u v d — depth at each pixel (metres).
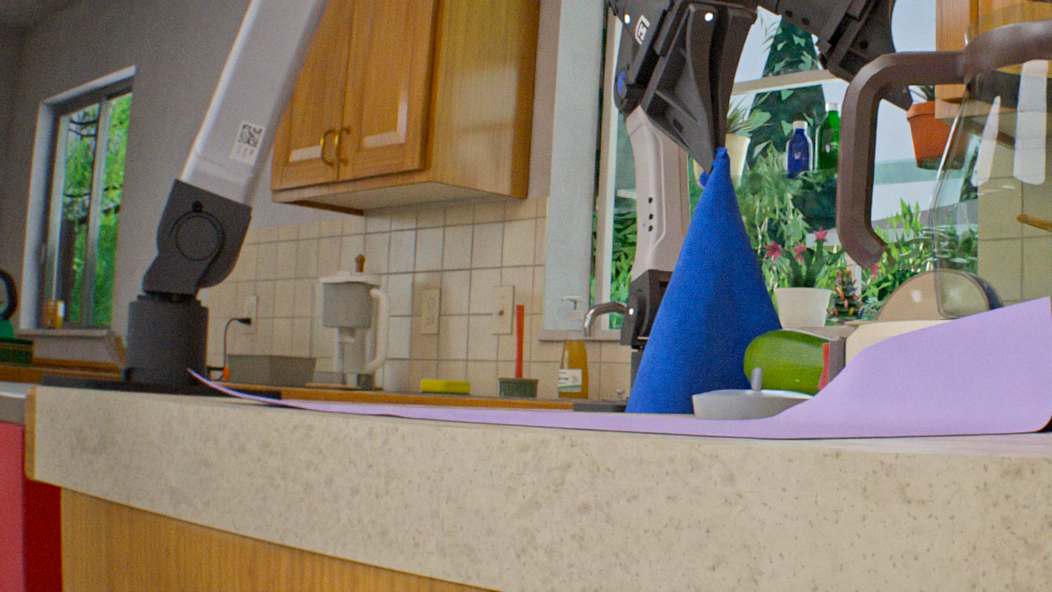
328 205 3.297
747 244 0.955
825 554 0.248
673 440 0.283
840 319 2.563
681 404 0.905
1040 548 0.223
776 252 2.781
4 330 2.765
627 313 1.415
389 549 0.321
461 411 0.544
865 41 1.231
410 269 3.250
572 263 3.051
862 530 0.244
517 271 3.021
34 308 4.878
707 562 0.263
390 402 2.275
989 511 0.229
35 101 4.968
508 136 2.993
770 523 0.256
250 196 0.888
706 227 0.941
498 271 3.058
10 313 2.786
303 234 3.552
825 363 0.568
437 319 3.160
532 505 0.293
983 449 0.267
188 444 0.385
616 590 0.276
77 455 0.436
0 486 0.595
